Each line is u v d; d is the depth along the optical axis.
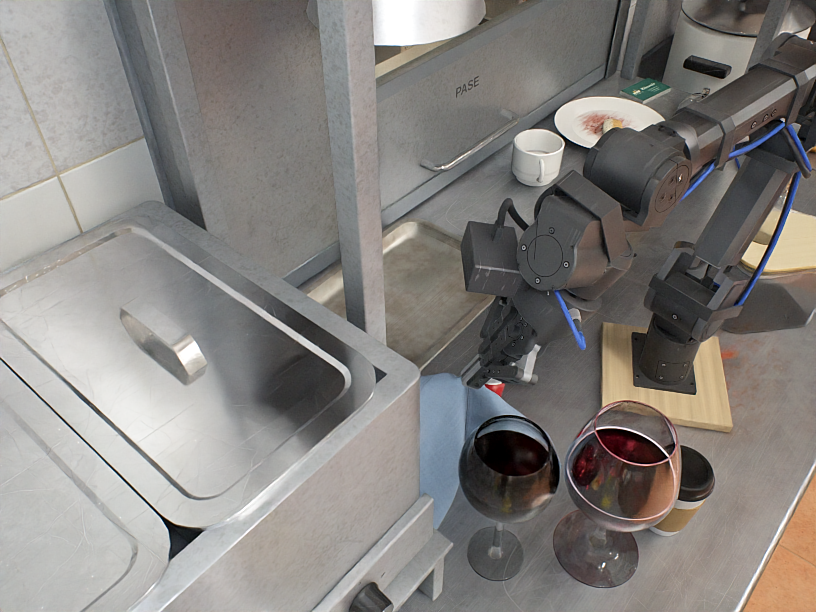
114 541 0.424
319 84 0.801
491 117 1.122
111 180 0.688
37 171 0.629
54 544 0.423
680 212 1.258
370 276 0.566
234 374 0.519
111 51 0.631
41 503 0.443
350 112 0.462
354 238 0.537
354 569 0.582
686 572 0.775
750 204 0.803
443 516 0.803
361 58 0.445
